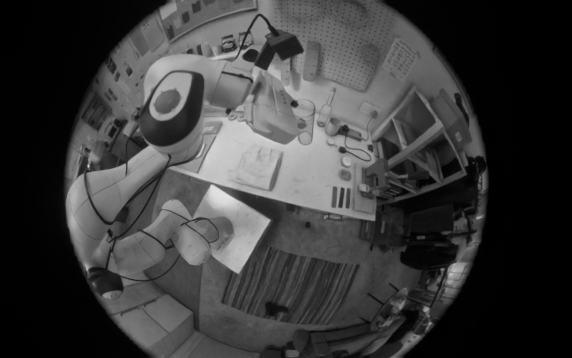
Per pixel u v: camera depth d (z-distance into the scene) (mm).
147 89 63
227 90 136
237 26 219
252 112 168
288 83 540
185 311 741
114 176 76
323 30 197
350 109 614
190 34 186
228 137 688
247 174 602
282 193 583
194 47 295
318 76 480
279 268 1111
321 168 616
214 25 181
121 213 1056
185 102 86
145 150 136
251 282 1061
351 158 633
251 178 598
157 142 87
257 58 117
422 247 430
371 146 644
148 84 61
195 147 174
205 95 126
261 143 666
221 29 220
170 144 99
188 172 629
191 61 81
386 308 490
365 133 694
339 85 486
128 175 108
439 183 322
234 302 965
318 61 376
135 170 120
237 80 130
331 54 312
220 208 677
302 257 1140
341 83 468
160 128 80
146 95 65
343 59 313
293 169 617
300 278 1067
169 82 67
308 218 1263
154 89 57
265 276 1084
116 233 933
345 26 132
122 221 1102
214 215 665
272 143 664
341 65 350
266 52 102
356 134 647
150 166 145
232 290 1020
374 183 563
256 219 658
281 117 177
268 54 106
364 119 633
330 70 404
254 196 1344
